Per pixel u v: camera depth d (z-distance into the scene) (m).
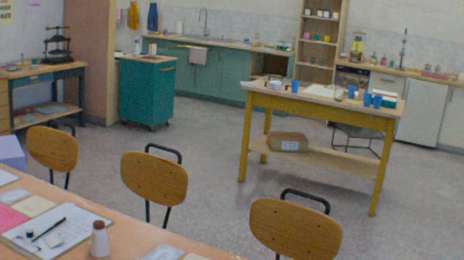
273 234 1.624
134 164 1.947
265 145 3.779
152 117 4.731
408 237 2.932
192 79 6.440
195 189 3.486
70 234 1.317
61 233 1.315
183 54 6.410
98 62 4.696
